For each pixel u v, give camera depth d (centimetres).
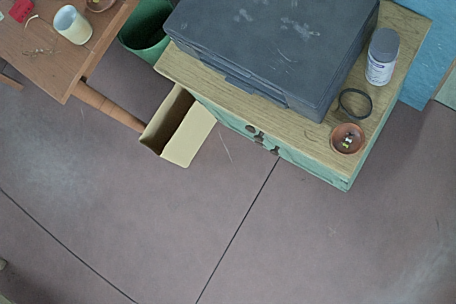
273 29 99.8
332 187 177.6
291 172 179.6
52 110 189.1
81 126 186.6
